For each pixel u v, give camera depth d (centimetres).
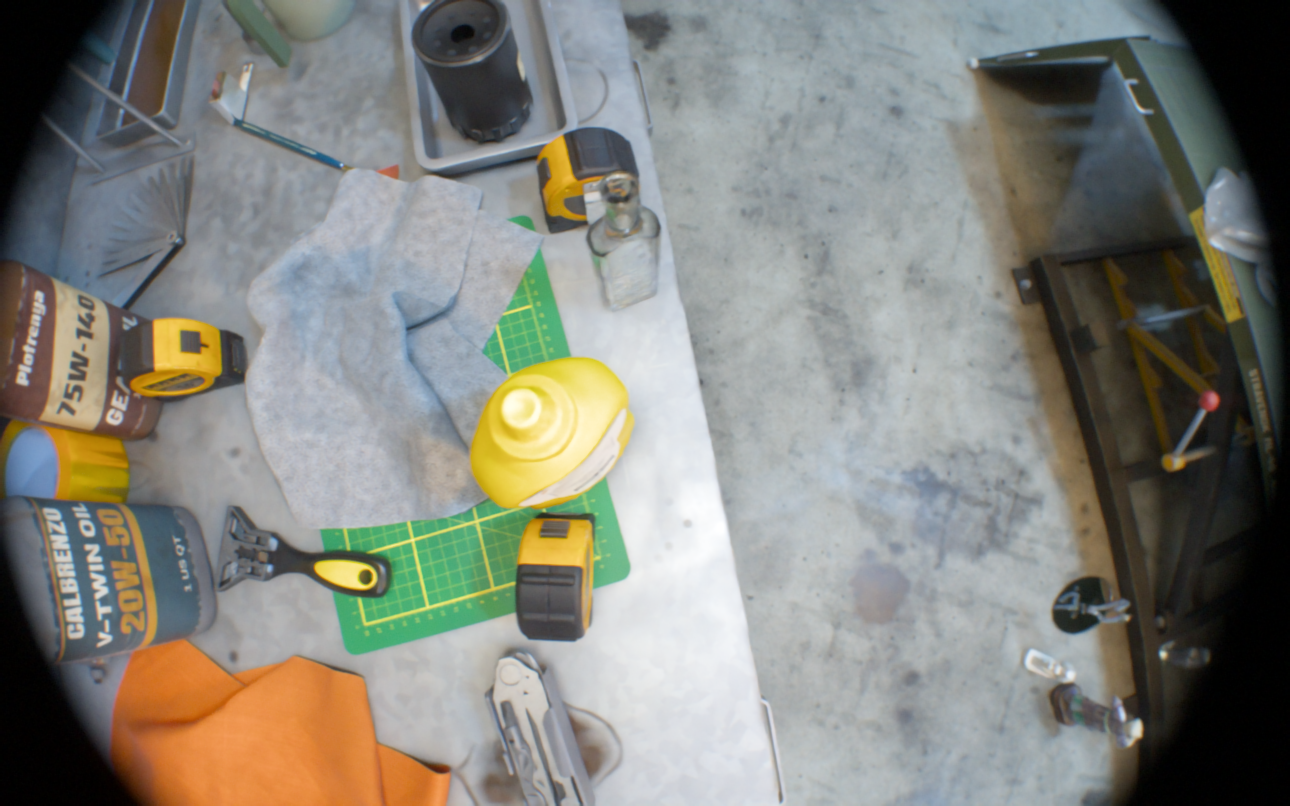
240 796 36.0
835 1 159.2
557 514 39.8
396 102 49.6
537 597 32.9
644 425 42.5
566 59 50.0
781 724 117.9
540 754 34.8
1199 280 137.3
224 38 52.6
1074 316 129.6
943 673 118.9
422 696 38.7
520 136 47.9
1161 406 130.1
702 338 137.4
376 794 35.7
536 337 44.0
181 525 39.5
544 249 45.9
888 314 137.4
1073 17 157.7
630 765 37.4
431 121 48.0
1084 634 119.2
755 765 37.1
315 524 40.6
